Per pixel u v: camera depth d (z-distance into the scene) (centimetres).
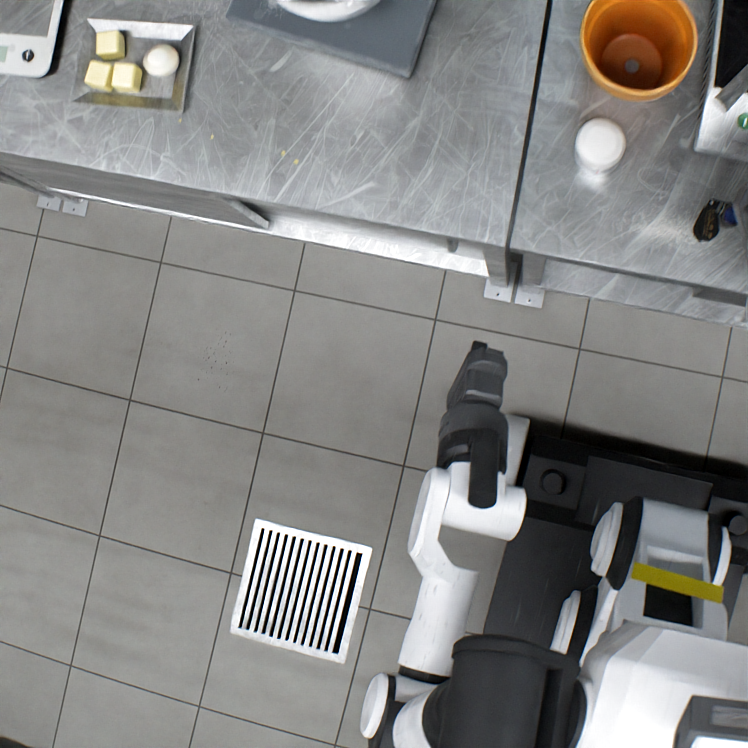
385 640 222.6
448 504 130.3
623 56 139.7
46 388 251.5
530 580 201.1
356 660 223.5
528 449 221.2
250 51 155.0
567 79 142.6
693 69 138.1
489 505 127.9
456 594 127.8
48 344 253.0
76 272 253.8
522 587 201.2
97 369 248.9
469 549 221.2
